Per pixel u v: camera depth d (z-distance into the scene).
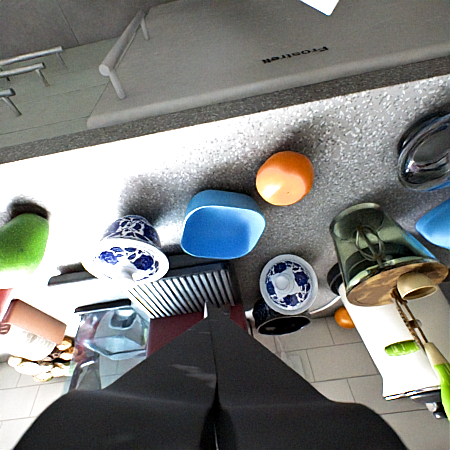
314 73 0.281
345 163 0.295
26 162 0.259
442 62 0.244
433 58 0.275
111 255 0.274
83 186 0.288
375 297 0.324
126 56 0.456
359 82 0.245
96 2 0.829
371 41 0.309
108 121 0.299
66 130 0.385
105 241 0.265
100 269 0.289
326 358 0.629
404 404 0.549
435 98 0.244
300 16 0.438
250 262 0.444
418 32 0.303
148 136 0.249
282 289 0.393
